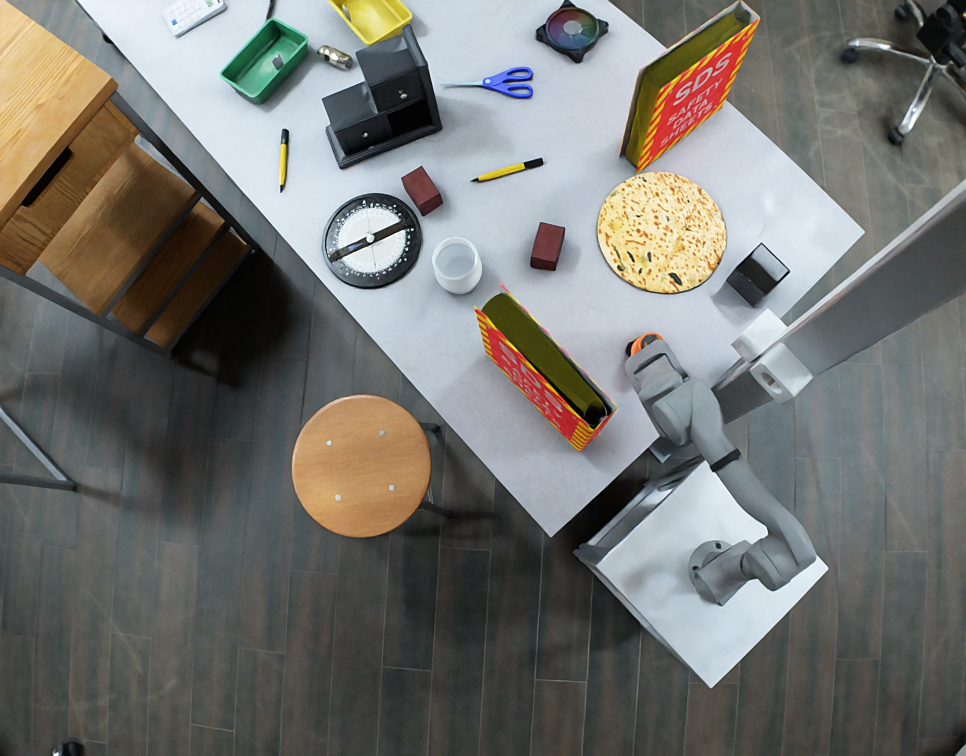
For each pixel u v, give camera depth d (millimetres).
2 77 1427
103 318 1889
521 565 2120
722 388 1320
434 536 2153
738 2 1186
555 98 1505
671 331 1398
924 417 2101
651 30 2404
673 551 1349
